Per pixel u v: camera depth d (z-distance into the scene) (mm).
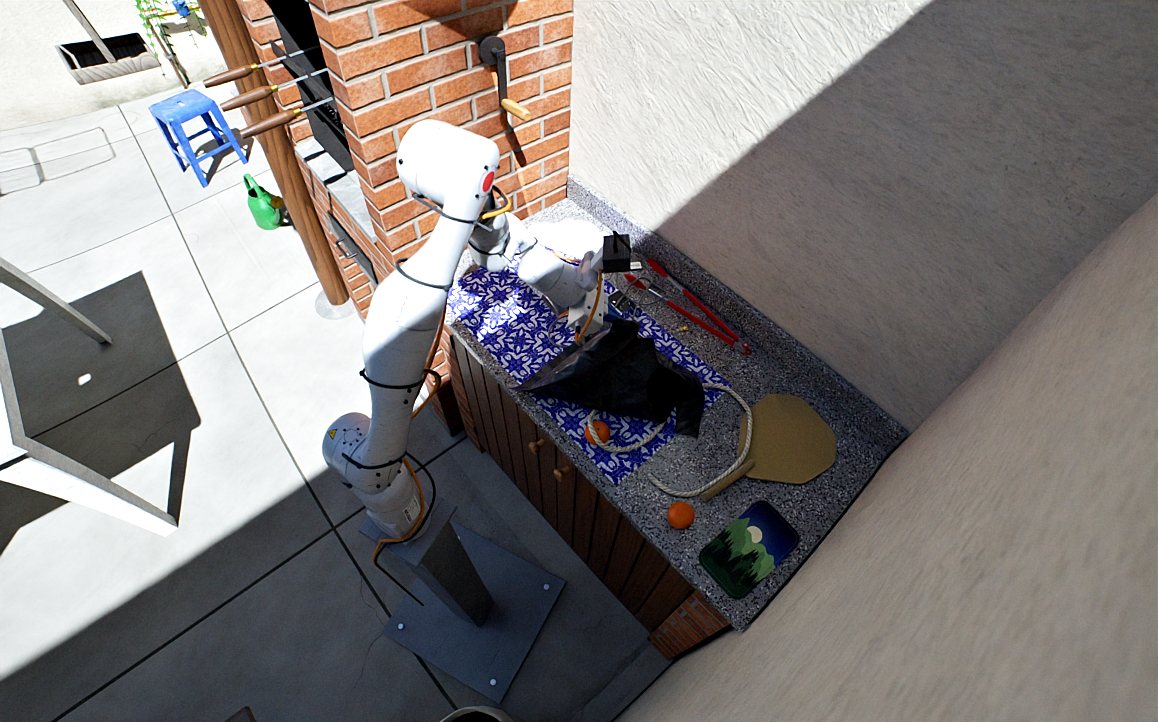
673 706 850
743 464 1116
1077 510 231
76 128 3317
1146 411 243
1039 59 604
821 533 1041
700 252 1337
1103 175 615
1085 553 201
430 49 1017
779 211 1082
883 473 1019
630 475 1100
